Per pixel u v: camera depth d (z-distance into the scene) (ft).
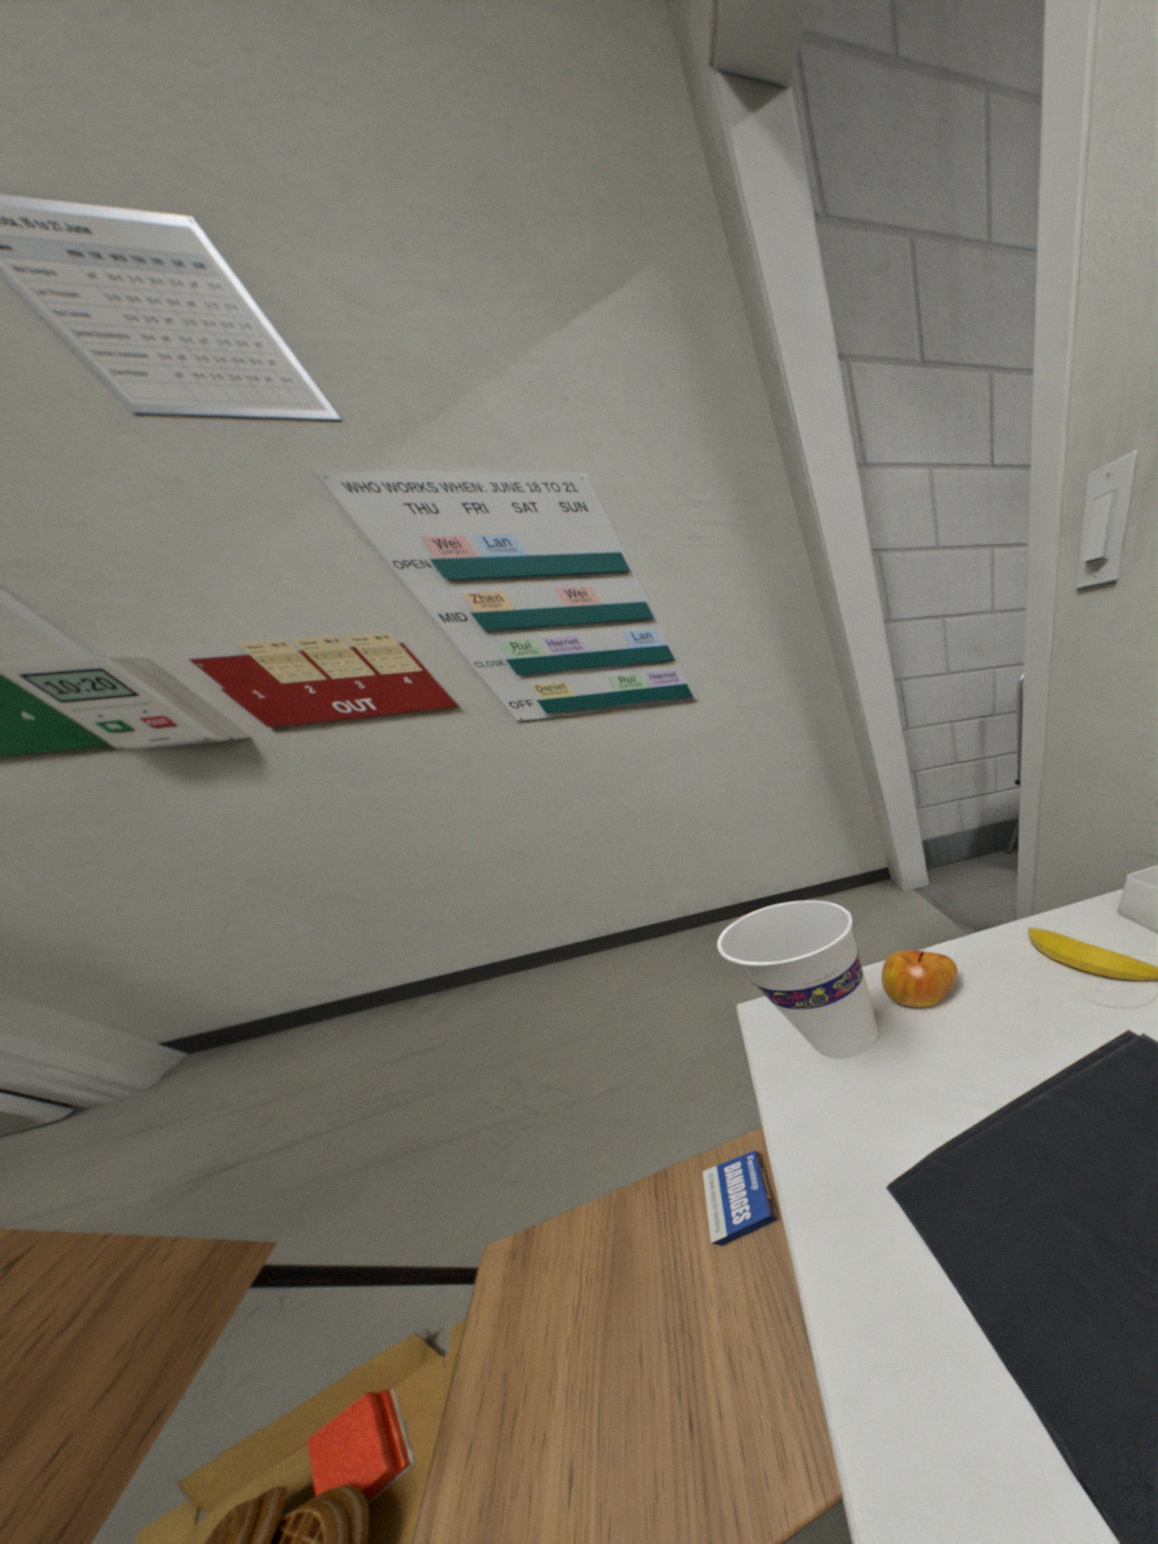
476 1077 4.222
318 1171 3.501
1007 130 3.047
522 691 3.987
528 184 2.572
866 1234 0.860
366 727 3.790
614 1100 3.829
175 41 2.065
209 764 3.592
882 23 2.649
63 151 2.122
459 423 2.999
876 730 4.924
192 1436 2.245
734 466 3.595
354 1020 5.209
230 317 2.498
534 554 3.483
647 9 2.389
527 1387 1.319
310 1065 4.597
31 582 2.802
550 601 3.684
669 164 2.687
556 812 4.755
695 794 5.171
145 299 2.388
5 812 3.364
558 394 3.069
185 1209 3.328
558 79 2.420
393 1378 2.332
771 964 0.851
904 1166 0.968
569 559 3.539
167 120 2.157
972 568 4.711
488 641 3.701
